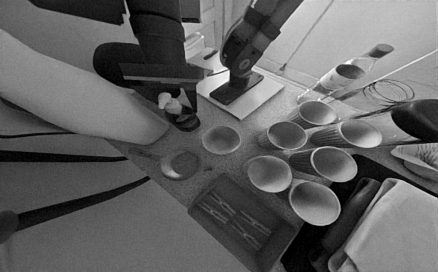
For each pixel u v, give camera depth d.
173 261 0.199
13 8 0.219
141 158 0.290
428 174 0.243
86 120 0.151
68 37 0.286
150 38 0.127
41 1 0.089
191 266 0.210
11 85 0.109
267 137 0.212
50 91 0.124
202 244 0.273
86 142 0.367
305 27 1.027
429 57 0.726
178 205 0.358
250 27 0.188
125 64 0.141
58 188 0.195
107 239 0.172
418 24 0.725
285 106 0.341
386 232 0.170
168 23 0.122
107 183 0.268
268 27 0.180
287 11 0.171
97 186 0.244
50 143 0.274
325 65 1.183
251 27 0.187
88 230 0.168
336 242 0.184
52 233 0.144
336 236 0.187
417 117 0.193
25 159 0.155
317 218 0.172
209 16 1.115
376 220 0.174
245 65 0.246
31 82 0.115
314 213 0.183
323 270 0.178
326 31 0.975
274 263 0.177
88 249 0.150
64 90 0.130
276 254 0.186
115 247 0.169
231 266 0.266
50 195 0.179
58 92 0.127
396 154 0.274
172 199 0.367
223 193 0.253
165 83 0.152
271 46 1.319
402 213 0.177
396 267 0.161
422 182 0.258
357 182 0.245
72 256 0.136
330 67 1.173
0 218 0.088
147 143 0.286
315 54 1.152
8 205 0.143
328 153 0.222
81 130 0.155
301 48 1.175
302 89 0.364
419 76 0.813
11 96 0.113
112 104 0.161
